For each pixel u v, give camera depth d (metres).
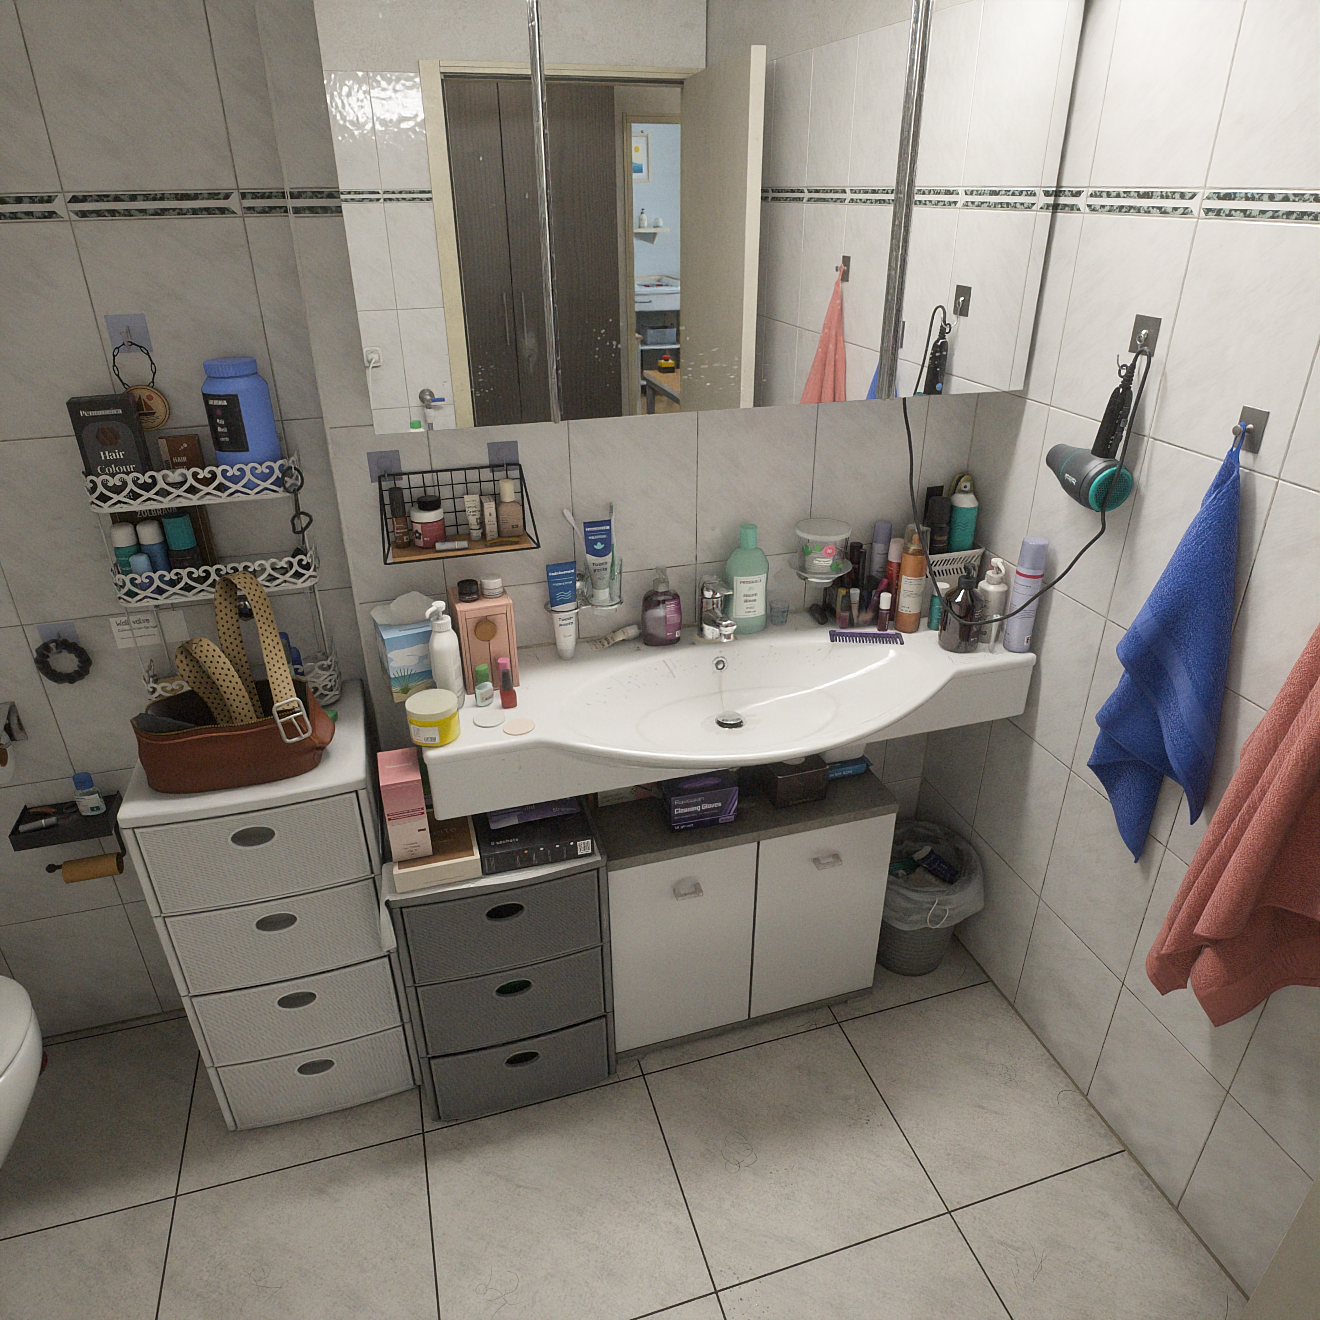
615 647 1.855
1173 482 1.462
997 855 2.081
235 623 1.549
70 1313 1.515
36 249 1.400
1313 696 1.189
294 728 1.516
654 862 1.736
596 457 1.726
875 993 2.141
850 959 2.040
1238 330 1.311
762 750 1.539
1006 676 1.823
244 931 1.605
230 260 1.485
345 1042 1.786
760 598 1.882
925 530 1.919
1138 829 1.598
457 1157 1.776
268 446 1.537
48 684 1.691
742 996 1.986
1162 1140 1.688
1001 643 1.869
